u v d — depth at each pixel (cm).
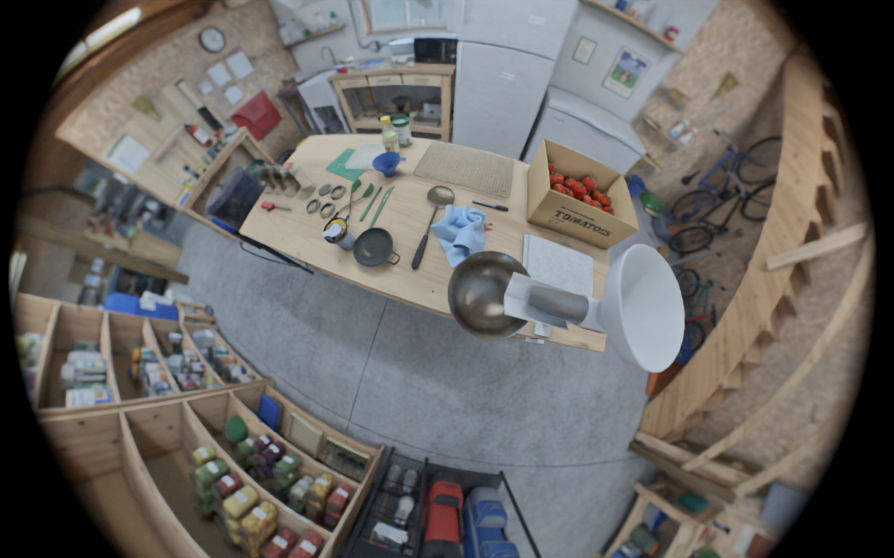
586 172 59.9
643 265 23.7
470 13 55.8
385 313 138.3
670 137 91.2
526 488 89.2
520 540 65.2
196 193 84.3
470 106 130.5
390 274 58.2
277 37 82.8
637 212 176.1
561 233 62.9
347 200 67.5
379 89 181.7
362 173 71.7
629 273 25.5
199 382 57.7
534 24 52.1
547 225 61.7
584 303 30.0
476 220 58.5
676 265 148.0
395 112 181.4
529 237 61.0
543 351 128.8
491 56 82.9
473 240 55.2
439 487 72.2
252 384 94.1
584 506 72.8
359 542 26.8
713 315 72.6
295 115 184.6
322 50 109.2
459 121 149.2
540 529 68.6
